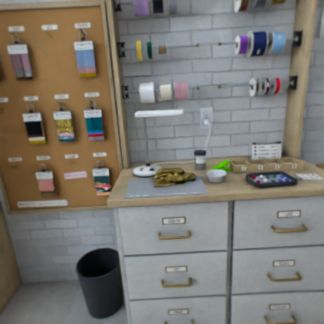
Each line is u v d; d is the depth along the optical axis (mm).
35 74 1192
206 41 1181
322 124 1306
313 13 1030
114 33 1041
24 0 1121
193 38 1176
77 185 1363
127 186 978
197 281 982
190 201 864
